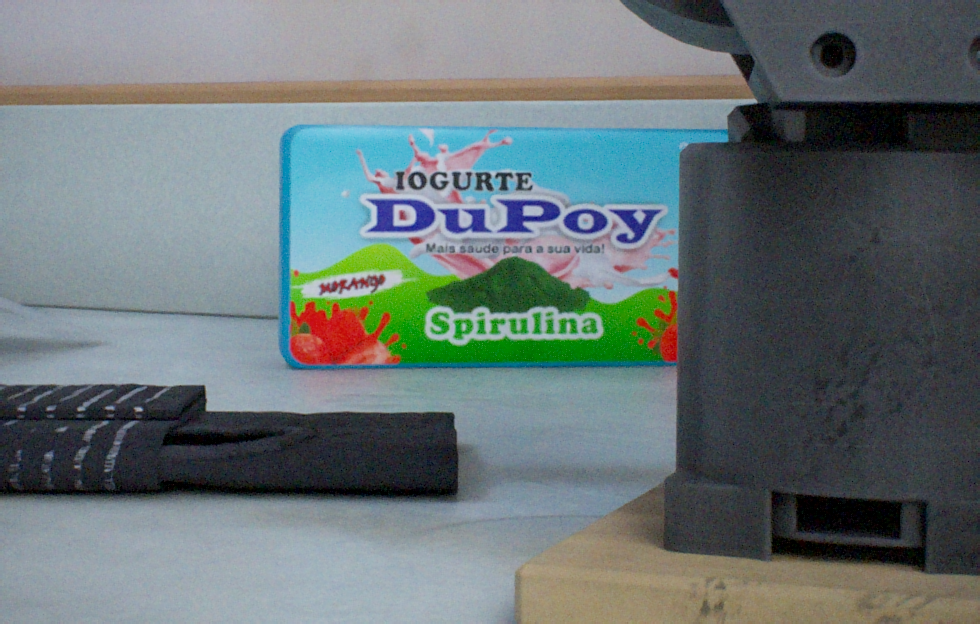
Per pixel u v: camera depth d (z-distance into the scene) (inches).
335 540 13.21
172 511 14.25
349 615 11.01
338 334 24.25
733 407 10.84
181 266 32.75
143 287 33.12
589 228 24.72
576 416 19.87
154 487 14.80
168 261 32.87
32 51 35.51
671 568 10.48
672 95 29.32
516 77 31.03
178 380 22.85
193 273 32.64
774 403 10.63
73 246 33.79
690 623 10.23
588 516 14.19
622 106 29.01
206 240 32.51
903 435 10.36
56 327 26.23
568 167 24.66
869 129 10.86
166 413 15.99
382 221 24.30
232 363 24.85
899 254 10.34
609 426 19.12
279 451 14.94
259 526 13.69
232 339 28.24
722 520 10.82
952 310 10.34
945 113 10.35
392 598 11.45
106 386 17.64
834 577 10.28
